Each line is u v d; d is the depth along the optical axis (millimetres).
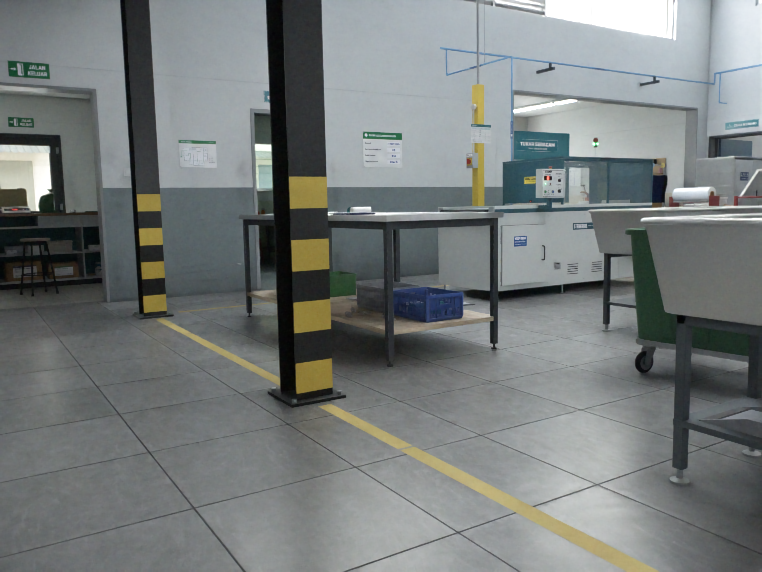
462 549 1863
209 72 7427
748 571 1724
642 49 11176
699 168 9882
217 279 7679
